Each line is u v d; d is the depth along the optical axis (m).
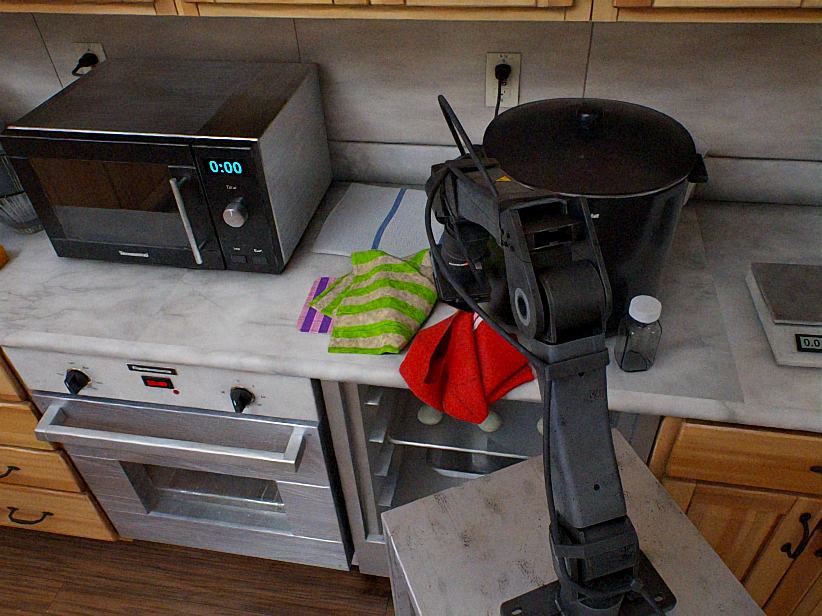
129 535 1.691
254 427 1.280
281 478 1.384
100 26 1.452
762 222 1.380
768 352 1.094
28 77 1.570
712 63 1.277
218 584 1.781
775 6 0.916
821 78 1.262
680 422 1.097
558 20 0.995
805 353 1.056
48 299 1.283
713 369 1.070
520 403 1.582
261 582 1.780
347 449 1.328
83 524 1.707
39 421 1.331
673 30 1.251
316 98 1.407
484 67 1.360
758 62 1.262
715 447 1.091
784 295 1.125
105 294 1.288
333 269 1.319
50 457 1.508
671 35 1.257
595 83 1.341
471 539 0.815
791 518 1.177
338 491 1.440
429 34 1.336
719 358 1.088
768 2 0.913
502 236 0.635
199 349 1.158
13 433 1.466
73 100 1.290
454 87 1.399
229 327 1.198
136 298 1.274
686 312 1.177
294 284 1.287
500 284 1.116
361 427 1.311
